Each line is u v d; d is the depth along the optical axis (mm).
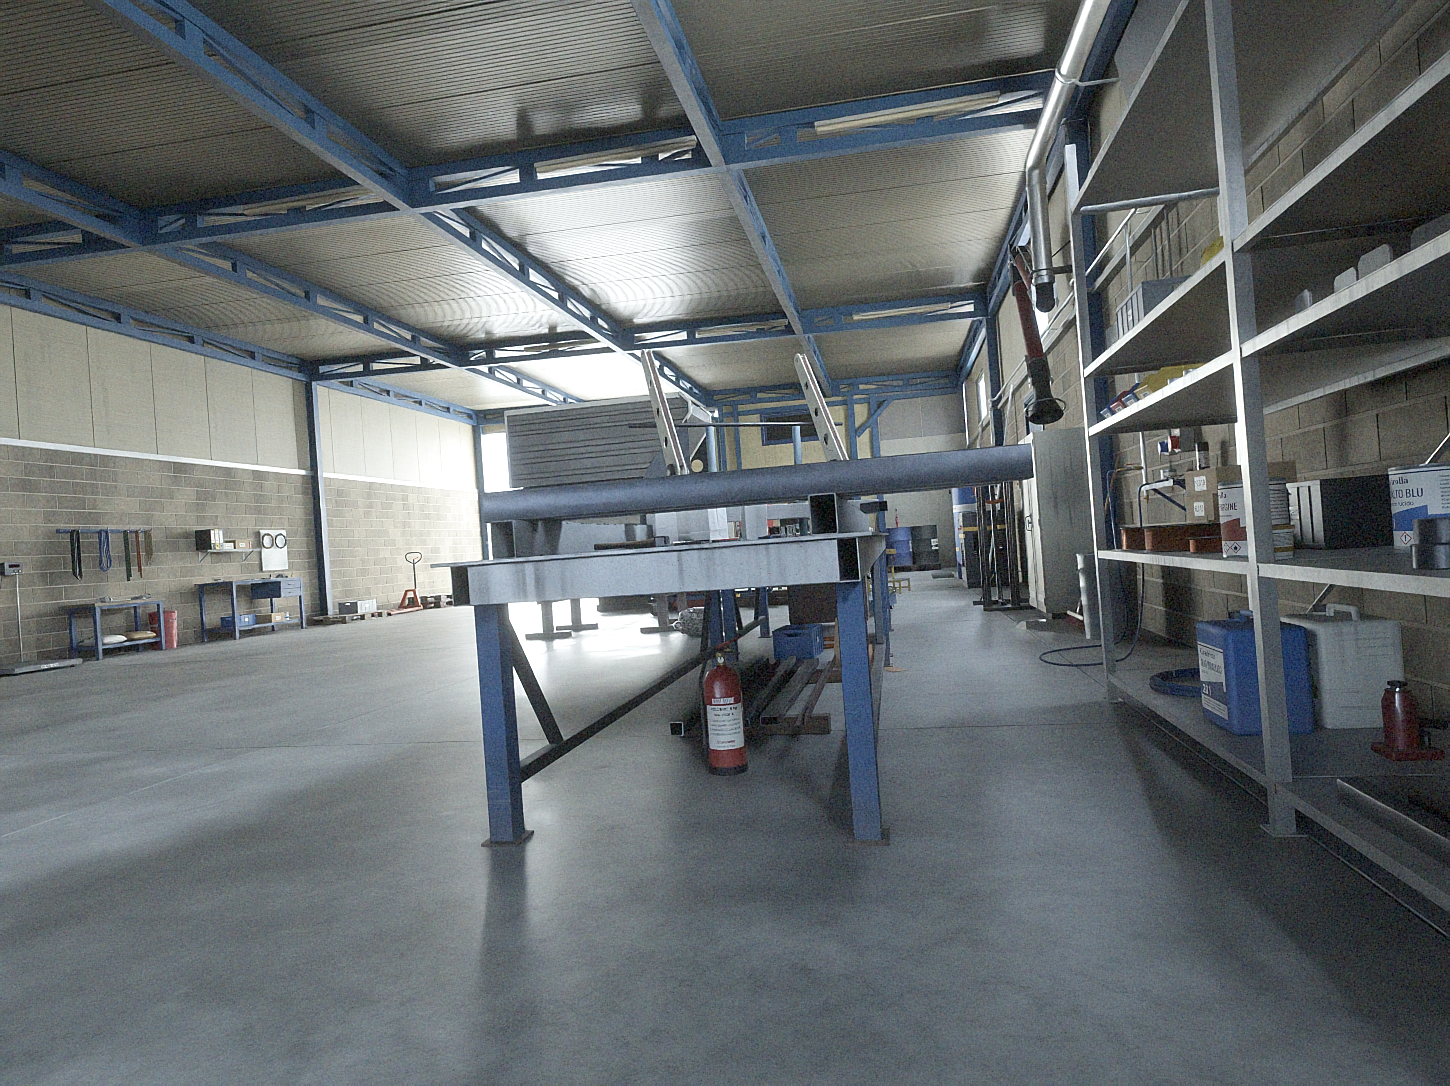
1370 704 2623
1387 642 2613
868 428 20069
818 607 8061
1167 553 3109
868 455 20073
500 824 2560
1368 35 2647
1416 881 1598
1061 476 7413
